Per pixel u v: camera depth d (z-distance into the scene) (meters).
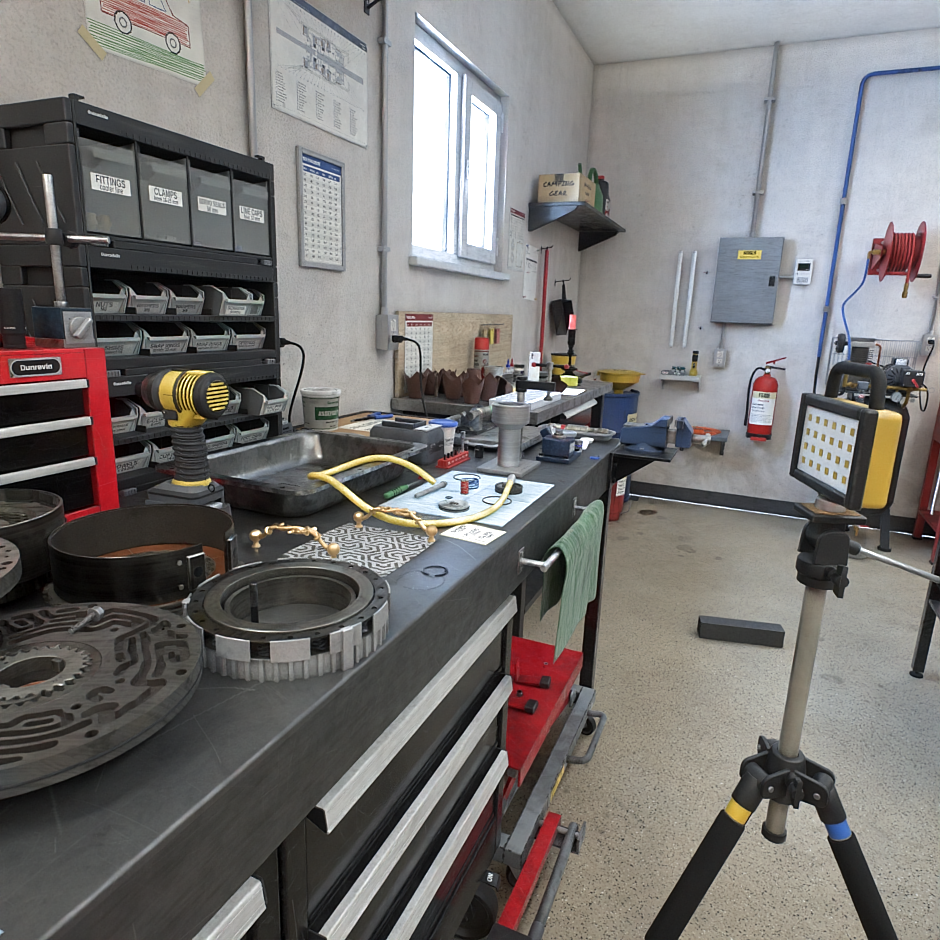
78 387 0.922
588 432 1.820
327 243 1.865
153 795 0.451
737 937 1.320
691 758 1.854
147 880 0.410
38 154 0.994
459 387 2.313
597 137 4.213
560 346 4.232
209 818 0.455
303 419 1.878
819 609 0.802
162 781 0.465
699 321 4.191
